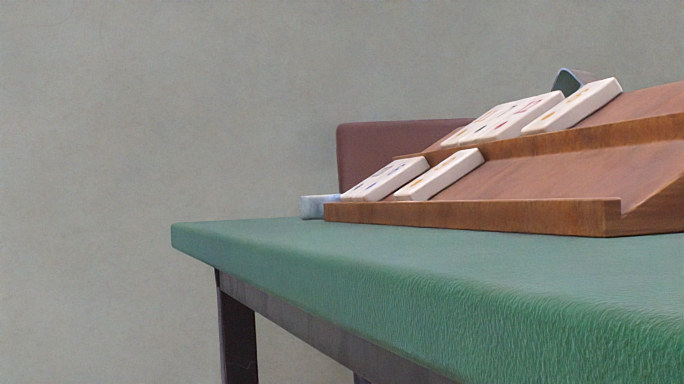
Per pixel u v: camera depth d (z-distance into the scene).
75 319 1.540
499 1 1.663
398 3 1.634
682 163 0.344
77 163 1.546
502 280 0.204
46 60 1.541
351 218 0.646
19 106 1.532
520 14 1.669
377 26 1.628
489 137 0.567
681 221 0.334
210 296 1.575
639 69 1.703
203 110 1.579
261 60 1.596
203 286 1.574
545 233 0.373
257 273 0.460
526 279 0.203
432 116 1.640
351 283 0.297
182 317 1.567
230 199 1.583
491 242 0.343
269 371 1.588
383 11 1.630
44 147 1.538
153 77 1.567
